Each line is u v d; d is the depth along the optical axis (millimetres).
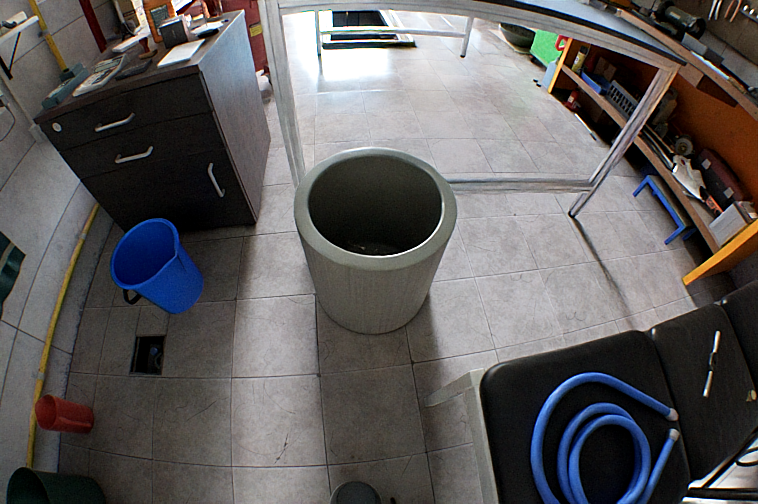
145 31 1026
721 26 842
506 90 1986
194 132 755
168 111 677
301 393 870
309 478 733
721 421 372
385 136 1557
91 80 579
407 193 890
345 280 680
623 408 409
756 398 383
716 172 1078
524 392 435
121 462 671
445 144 1545
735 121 984
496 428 412
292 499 695
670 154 1312
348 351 952
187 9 1607
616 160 992
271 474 730
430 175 778
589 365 456
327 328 991
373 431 820
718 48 939
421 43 2416
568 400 424
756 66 739
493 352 962
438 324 1013
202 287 1037
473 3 532
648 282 1131
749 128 903
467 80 2017
